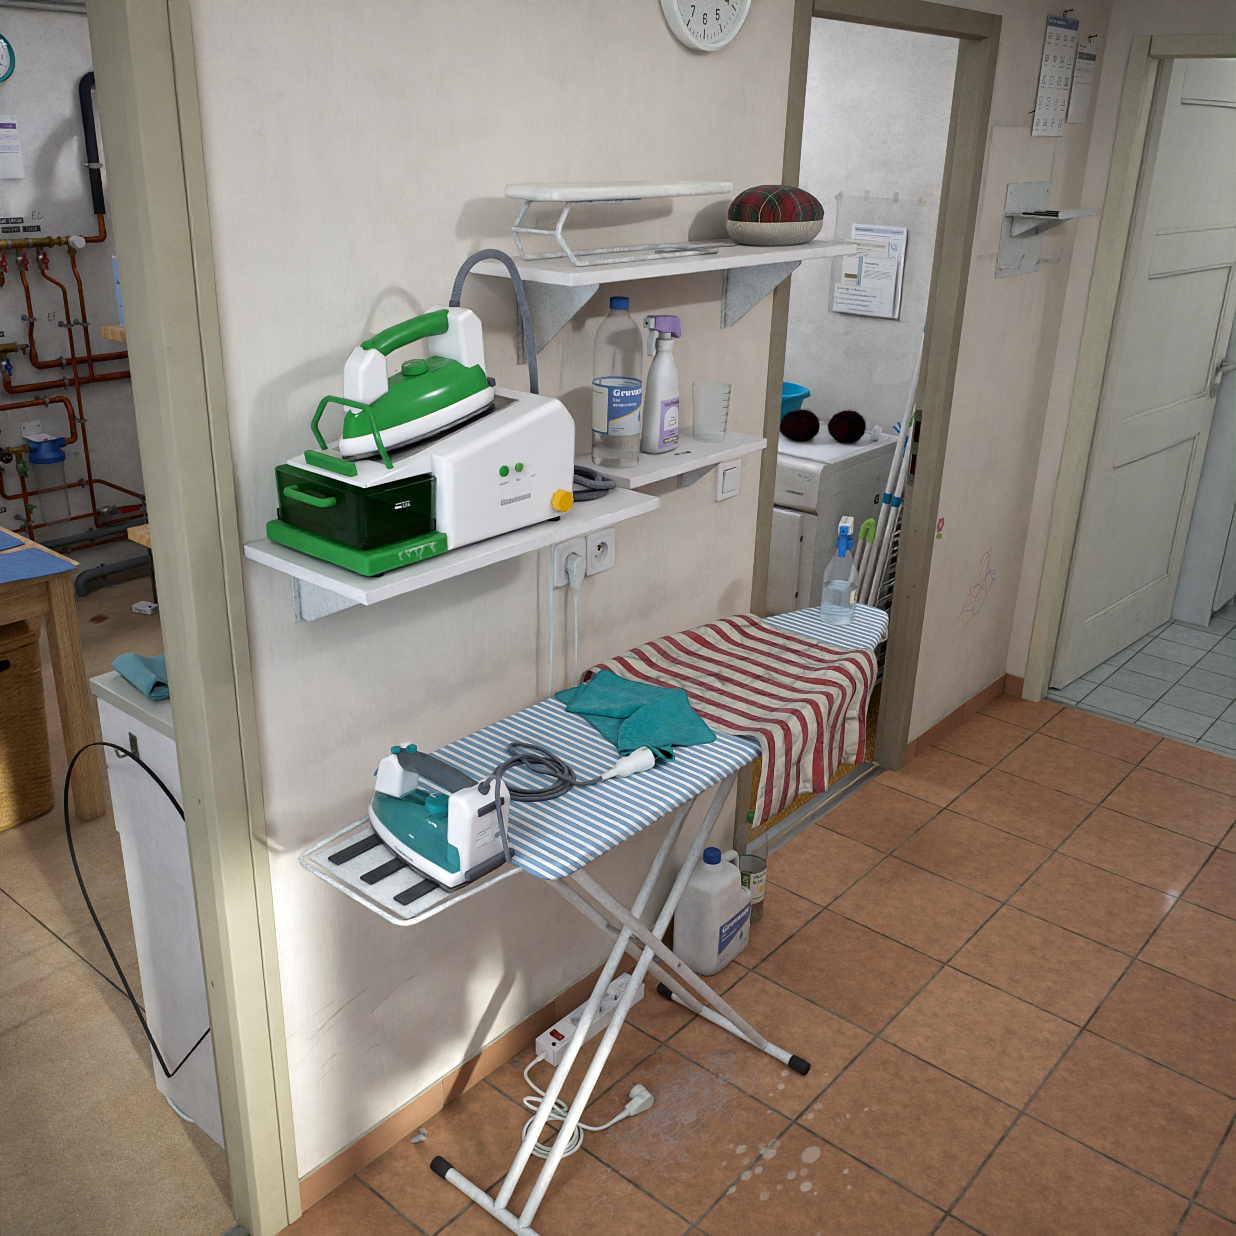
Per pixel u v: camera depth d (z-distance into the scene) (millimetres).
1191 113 3789
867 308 4248
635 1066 2560
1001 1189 2289
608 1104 2459
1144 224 3744
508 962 2489
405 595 2002
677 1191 2264
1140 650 4701
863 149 4117
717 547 2678
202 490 1651
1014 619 4224
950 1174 2318
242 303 1634
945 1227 2206
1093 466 4045
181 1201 2213
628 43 2060
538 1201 2161
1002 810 3566
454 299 1724
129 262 1545
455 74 1803
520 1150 2209
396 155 1760
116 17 1421
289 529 1686
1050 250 3637
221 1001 1964
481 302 1960
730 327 2499
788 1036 2657
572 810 1818
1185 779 3768
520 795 1843
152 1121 2385
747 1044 2630
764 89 2377
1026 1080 2554
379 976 2199
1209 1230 2216
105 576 4969
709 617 2728
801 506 3856
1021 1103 2493
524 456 1755
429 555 1667
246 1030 1972
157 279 1524
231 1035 1976
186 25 1463
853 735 2305
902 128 4010
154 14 1435
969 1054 2621
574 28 1958
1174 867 3313
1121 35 3518
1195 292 4224
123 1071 2507
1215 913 3122
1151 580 4729
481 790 1616
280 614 1818
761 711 2137
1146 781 3749
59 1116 2391
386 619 1983
